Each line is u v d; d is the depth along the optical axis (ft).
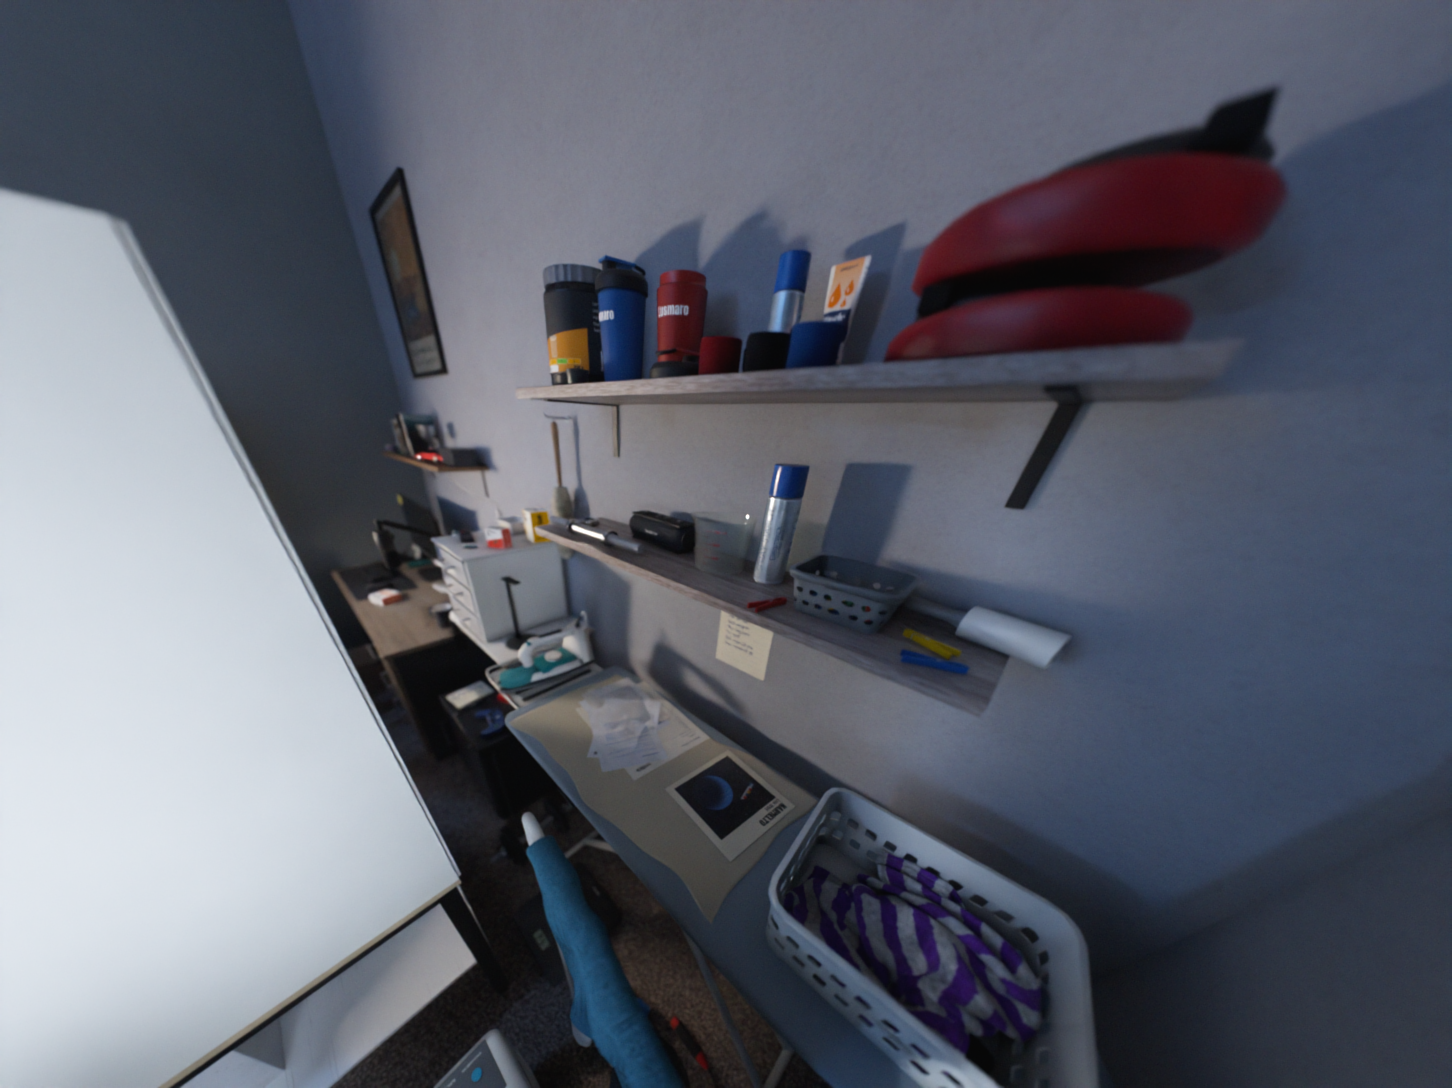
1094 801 1.789
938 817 2.374
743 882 2.031
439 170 3.638
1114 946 1.943
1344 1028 1.110
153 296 0.896
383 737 1.710
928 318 1.202
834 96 1.567
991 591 1.782
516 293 3.476
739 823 2.319
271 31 4.600
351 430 6.570
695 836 2.248
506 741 4.541
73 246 0.800
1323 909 1.316
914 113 1.432
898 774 2.465
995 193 1.365
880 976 1.500
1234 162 0.801
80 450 0.903
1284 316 1.083
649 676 4.205
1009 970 1.515
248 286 5.247
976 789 2.151
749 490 2.498
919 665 1.539
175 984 1.534
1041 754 1.872
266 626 1.271
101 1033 1.425
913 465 1.822
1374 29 0.893
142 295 0.876
